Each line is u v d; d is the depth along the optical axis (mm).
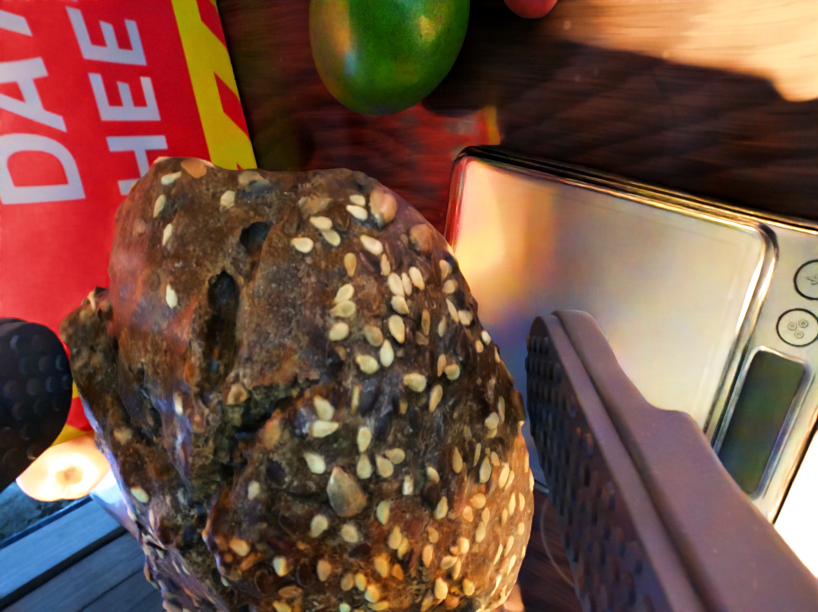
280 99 269
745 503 56
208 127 269
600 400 74
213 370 86
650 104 164
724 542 51
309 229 87
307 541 89
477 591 104
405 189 231
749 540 52
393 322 85
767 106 145
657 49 159
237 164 279
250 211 92
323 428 82
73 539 2106
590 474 67
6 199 197
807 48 139
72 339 108
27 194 202
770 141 146
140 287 91
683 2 152
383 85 174
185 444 86
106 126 228
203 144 265
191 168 95
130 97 238
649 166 167
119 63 236
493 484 100
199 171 95
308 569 91
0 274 192
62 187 211
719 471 61
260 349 83
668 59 158
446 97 208
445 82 207
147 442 97
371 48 164
